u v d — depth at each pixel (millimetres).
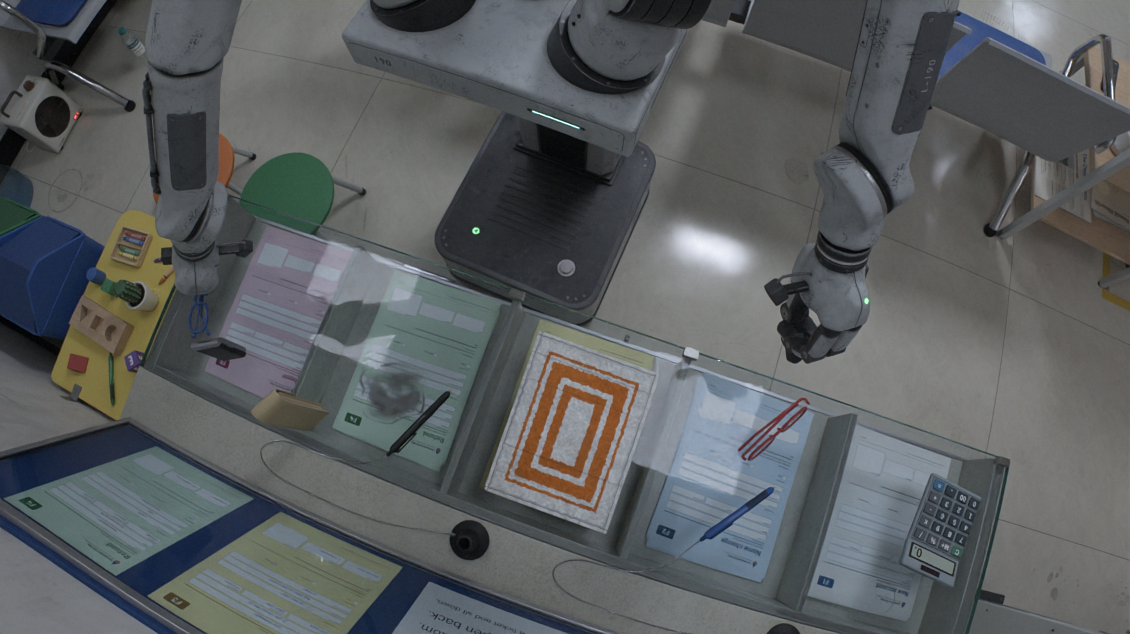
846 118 497
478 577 846
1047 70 1133
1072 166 1757
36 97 1812
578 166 1638
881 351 1795
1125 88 1470
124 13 2195
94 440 786
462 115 2002
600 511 867
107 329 1283
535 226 1618
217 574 637
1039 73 1172
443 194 1929
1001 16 2157
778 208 1912
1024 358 1784
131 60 2120
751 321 1821
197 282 754
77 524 592
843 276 606
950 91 1437
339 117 2009
